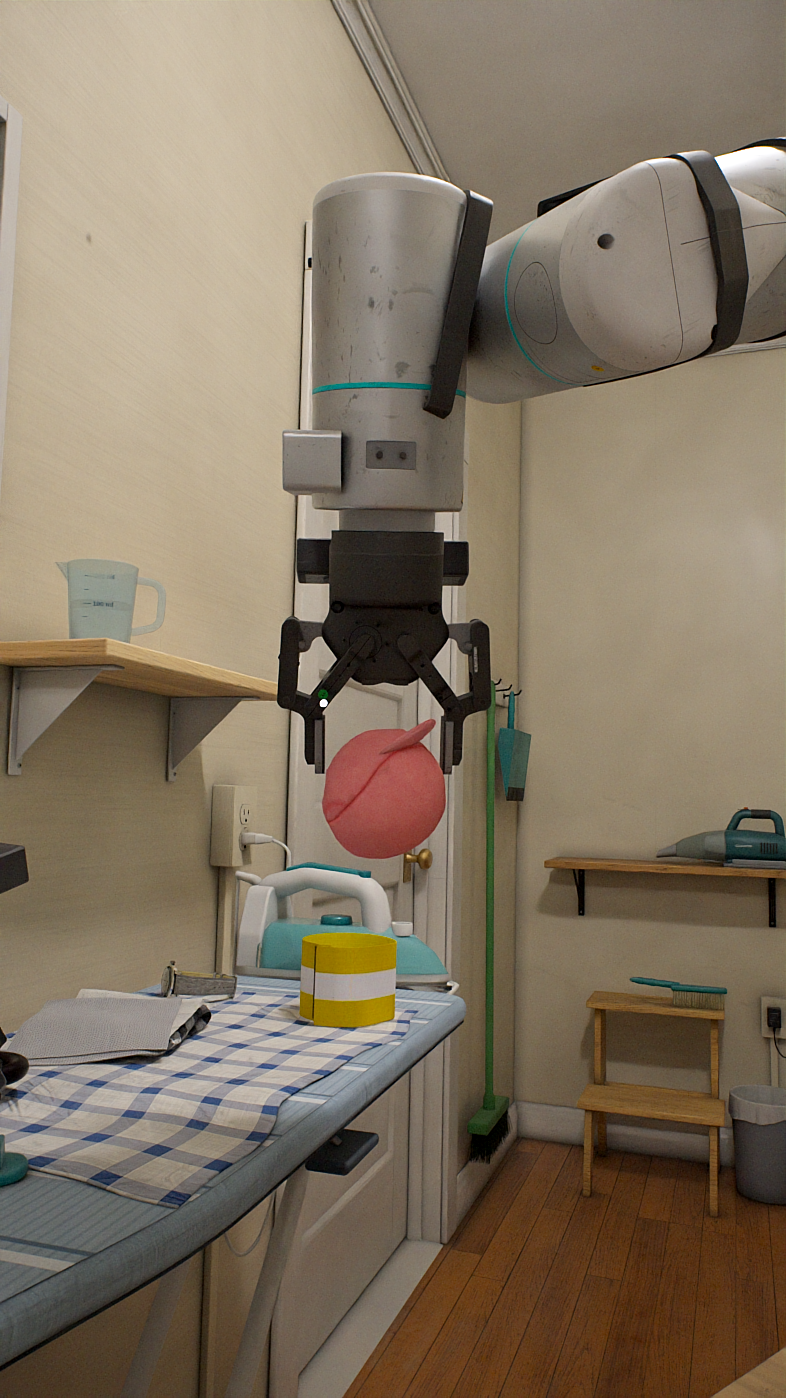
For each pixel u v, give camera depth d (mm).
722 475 3224
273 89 1616
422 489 593
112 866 1184
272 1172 611
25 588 1043
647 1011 2927
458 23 1953
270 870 1583
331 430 586
